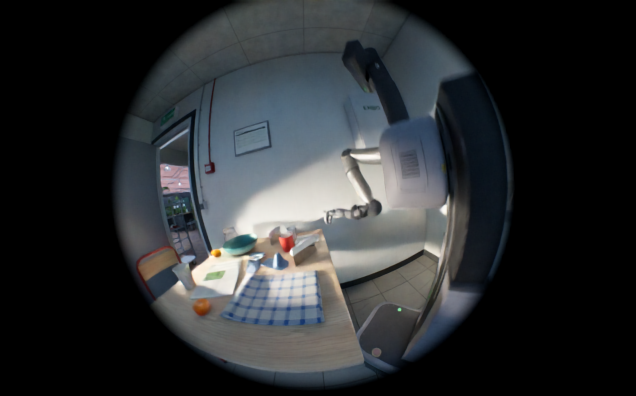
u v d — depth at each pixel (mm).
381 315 419
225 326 163
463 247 109
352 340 135
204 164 839
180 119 785
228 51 560
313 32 588
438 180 166
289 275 405
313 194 890
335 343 136
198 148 819
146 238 542
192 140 810
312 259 506
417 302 506
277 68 832
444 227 720
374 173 905
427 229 937
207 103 812
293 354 116
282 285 349
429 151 171
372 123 737
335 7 335
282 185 878
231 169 855
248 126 833
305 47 753
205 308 185
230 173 856
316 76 853
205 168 796
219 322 170
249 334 156
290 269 450
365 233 920
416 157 193
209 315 182
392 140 227
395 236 936
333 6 327
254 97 838
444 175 157
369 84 311
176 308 151
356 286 920
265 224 882
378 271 943
